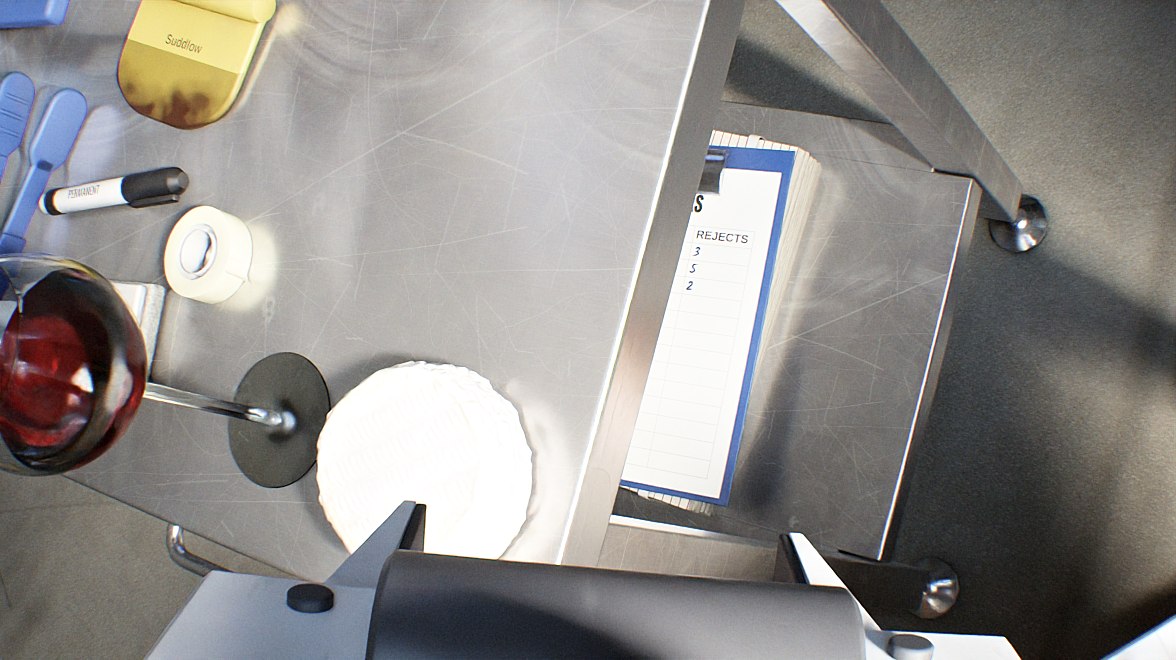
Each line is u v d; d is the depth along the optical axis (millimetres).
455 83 777
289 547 774
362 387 718
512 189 743
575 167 726
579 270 712
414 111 788
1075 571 1354
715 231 1286
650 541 837
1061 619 1352
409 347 757
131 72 914
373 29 817
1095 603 1337
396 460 699
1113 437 1361
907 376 1231
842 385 1261
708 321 1272
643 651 152
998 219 1372
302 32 847
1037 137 1461
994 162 1273
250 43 857
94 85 944
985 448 1429
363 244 788
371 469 706
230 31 869
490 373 728
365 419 714
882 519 1217
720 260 1278
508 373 722
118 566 2034
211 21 880
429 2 799
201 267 848
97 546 2066
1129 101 1415
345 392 774
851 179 1294
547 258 724
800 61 1625
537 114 744
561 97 739
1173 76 1394
